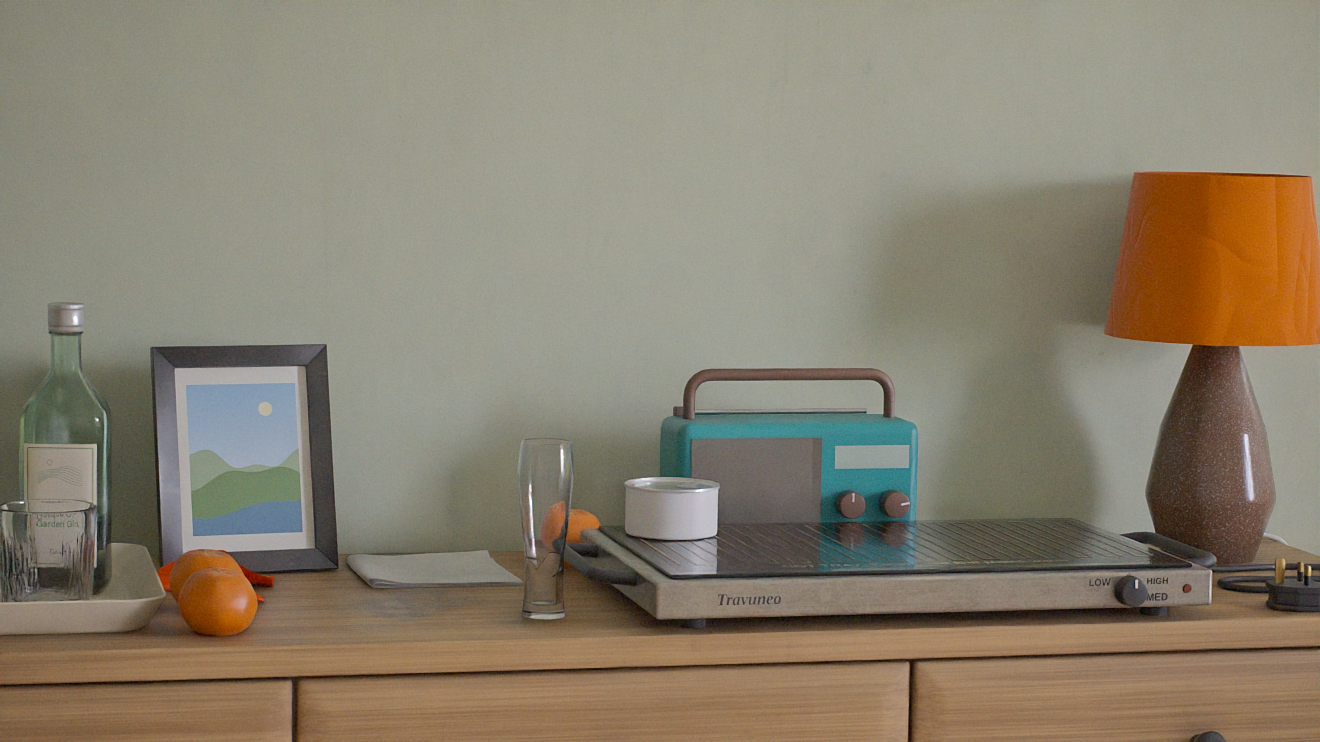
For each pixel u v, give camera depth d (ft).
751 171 9.221
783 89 9.221
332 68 8.869
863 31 9.266
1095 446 9.599
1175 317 8.916
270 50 8.818
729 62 9.169
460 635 7.685
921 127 9.344
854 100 9.281
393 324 8.992
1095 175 9.505
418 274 8.995
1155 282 8.972
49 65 8.663
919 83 9.328
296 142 8.864
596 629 7.811
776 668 7.858
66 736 7.392
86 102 8.700
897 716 7.945
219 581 7.563
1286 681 8.211
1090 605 8.046
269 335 8.902
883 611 7.901
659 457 9.240
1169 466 9.143
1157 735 8.130
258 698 7.511
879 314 9.372
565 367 9.137
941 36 9.331
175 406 8.554
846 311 9.344
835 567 7.961
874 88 9.293
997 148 9.414
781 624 7.939
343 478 9.001
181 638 7.562
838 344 9.348
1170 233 8.951
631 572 7.967
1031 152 9.444
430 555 8.849
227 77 8.795
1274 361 9.726
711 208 9.202
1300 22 9.629
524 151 9.038
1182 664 8.140
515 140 9.028
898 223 9.357
